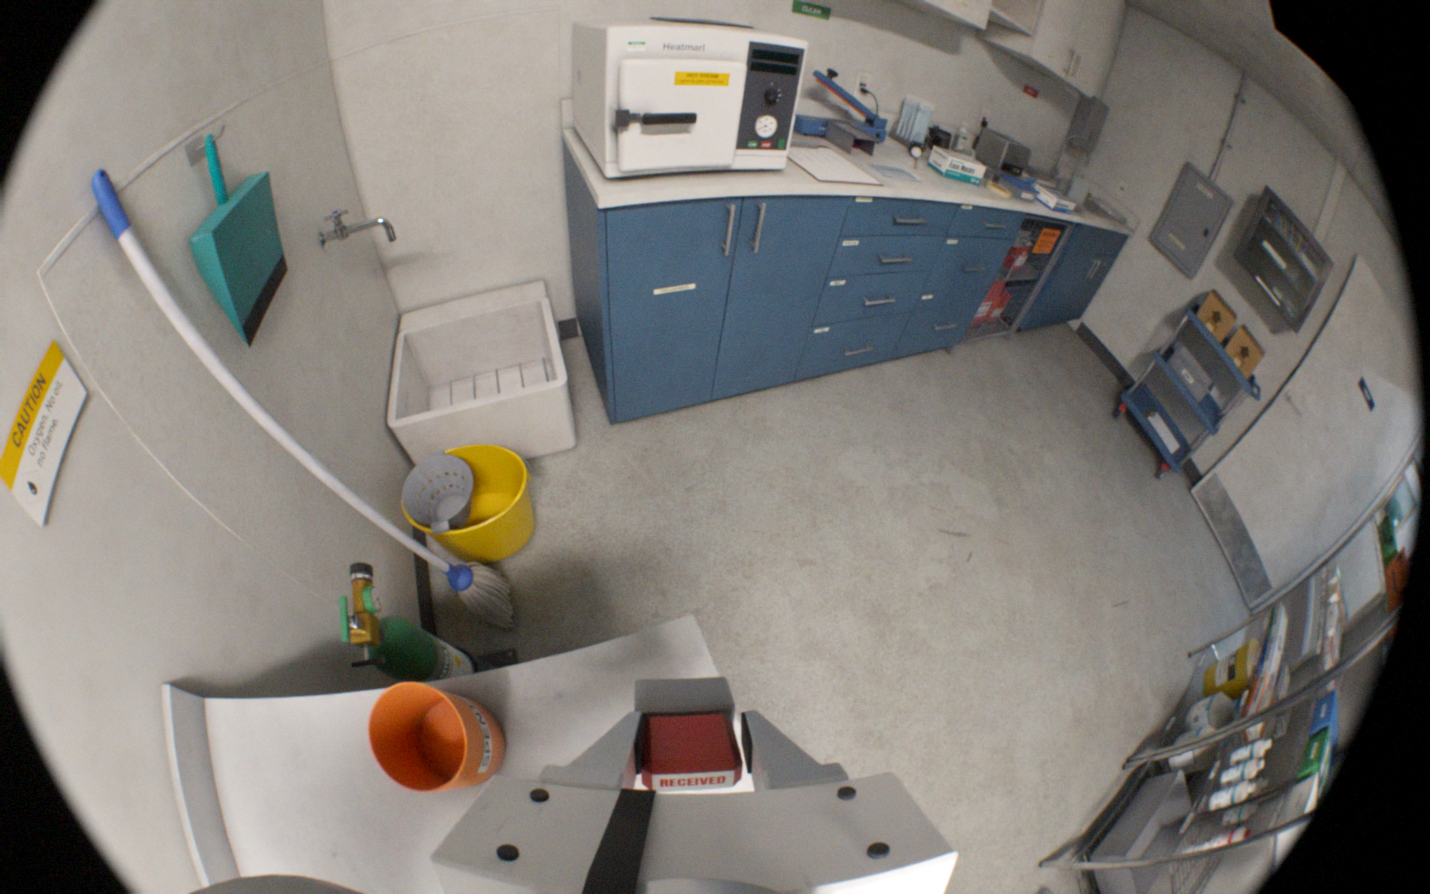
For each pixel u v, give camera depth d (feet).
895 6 3.715
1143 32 3.293
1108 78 4.830
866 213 3.926
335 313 2.973
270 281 1.827
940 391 6.301
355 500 2.160
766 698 3.622
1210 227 3.949
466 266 4.832
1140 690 3.296
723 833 0.303
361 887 0.555
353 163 3.294
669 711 0.666
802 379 6.152
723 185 3.171
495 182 4.218
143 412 0.819
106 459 0.579
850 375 6.300
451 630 3.698
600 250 3.336
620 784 0.403
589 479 4.911
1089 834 2.228
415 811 0.783
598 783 0.397
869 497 5.051
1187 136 3.718
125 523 0.636
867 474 5.252
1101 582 4.365
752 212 3.542
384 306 4.304
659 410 5.109
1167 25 2.601
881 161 4.215
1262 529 3.545
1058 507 5.117
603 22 2.581
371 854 0.647
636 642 1.203
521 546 4.302
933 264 4.849
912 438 5.669
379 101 2.966
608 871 0.218
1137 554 4.626
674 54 2.400
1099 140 5.860
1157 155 4.646
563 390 4.397
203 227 1.120
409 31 2.577
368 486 3.149
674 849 0.280
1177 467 5.123
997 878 2.206
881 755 3.263
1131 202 5.750
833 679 3.748
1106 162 5.944
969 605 4.235
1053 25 3.108
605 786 0.395
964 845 2.552
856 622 4.115
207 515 1.170
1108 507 5.159
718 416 5.617
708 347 4.621
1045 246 5.524
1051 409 6.379
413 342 4.784
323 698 0.917
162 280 0.839
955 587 4.372
